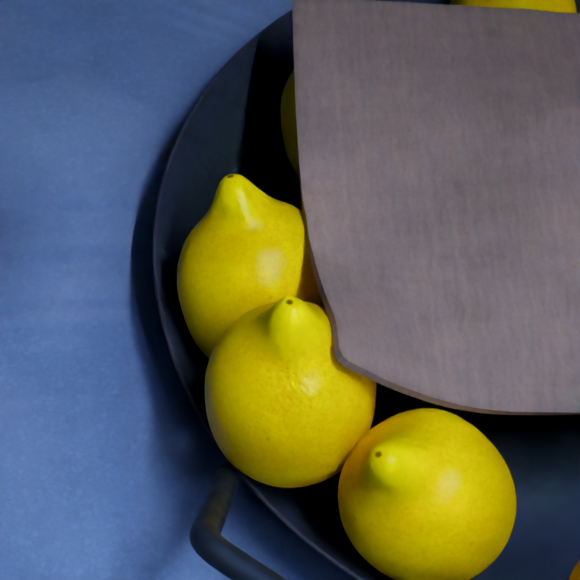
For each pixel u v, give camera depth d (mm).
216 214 558
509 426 597
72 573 552
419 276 554
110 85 706
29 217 655
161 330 621
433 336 536
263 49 685
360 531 507
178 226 627
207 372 525
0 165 673
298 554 561
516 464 586
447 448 500
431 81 609
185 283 564
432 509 493
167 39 727
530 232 562
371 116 600
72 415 594
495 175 577
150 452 585
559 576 557
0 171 670
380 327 525
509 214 567
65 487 574
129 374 607
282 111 640
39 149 679
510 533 525
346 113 602
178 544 561
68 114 693
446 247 562
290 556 560
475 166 581
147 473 579
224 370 513
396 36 626
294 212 569
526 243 560
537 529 569
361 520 505
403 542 498
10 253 642
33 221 653
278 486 535
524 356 536
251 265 549
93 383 604
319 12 633
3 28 728
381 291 544
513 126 586
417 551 498
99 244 647
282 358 500
